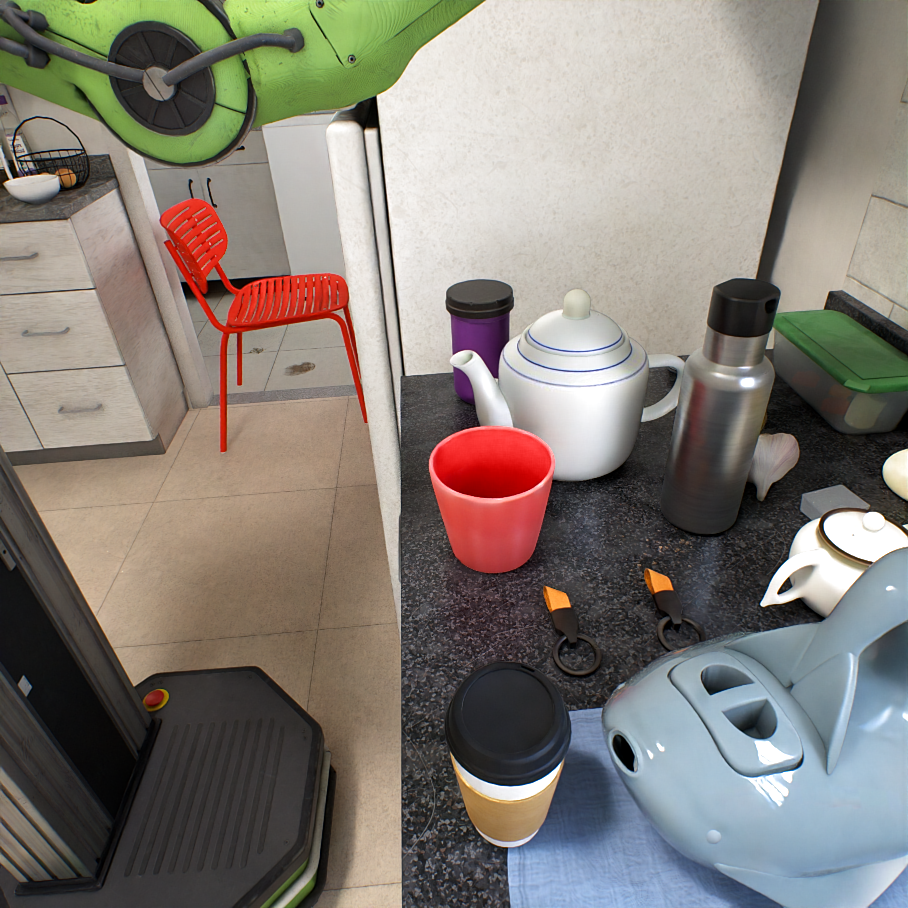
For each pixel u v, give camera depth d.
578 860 0.367
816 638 0.331
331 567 1.850
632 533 0.593
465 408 0.793
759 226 0.927
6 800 0.820
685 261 0.949
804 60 0.810
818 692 0.326
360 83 0.367
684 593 0.530
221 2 0.344
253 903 0.937
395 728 1.424
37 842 0.885
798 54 0.806
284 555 1.900
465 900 0.354
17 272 1.897
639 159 0.862
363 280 0.928
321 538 1.955
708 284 0.972
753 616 0.508
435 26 0.361
